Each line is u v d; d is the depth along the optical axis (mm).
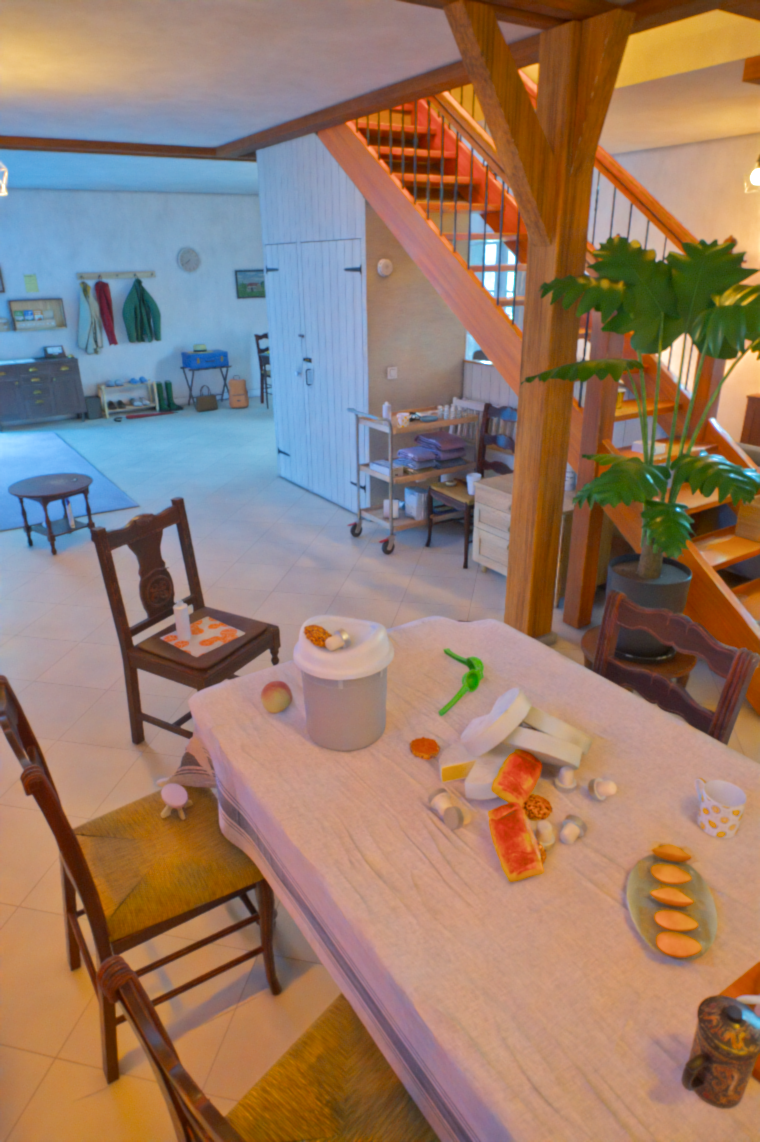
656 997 1139
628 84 3949
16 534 5422
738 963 1191
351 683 1640
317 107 4404
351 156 4665
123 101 4124
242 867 1792
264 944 1893
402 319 5108
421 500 4964
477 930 1260
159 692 3383
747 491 2586
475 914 1292
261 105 4316
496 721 1531
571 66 2675
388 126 4947
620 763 1671
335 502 5943
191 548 3065
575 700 1903
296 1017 1910
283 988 1988
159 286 9592
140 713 2944
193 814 1969
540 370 3151
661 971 1181
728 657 1798
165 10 2659
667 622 1956
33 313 8864
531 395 3230
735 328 2505
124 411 9866
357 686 1648
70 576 4668
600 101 2700
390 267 4878
